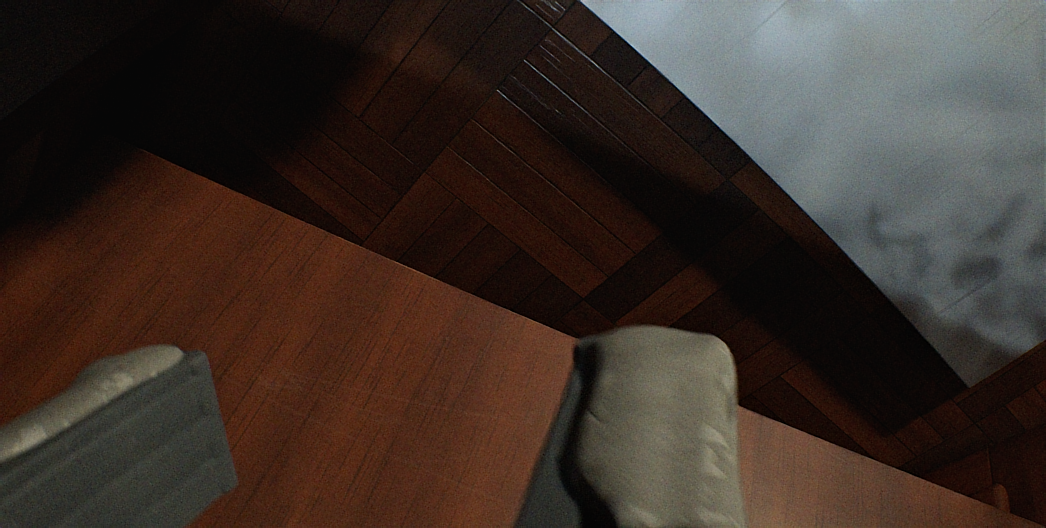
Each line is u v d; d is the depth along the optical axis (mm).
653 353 63
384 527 243
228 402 257
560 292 515
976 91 357
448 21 430
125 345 258
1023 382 462
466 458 271
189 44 478
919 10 344
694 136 433
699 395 58
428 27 435
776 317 484
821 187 410
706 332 504
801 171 408
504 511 260
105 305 267
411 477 259
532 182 475
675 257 479
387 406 277
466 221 502
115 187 309
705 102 401
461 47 437
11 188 350
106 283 274
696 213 459
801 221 444
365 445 262
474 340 311
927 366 475
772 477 303
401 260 533
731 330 498
